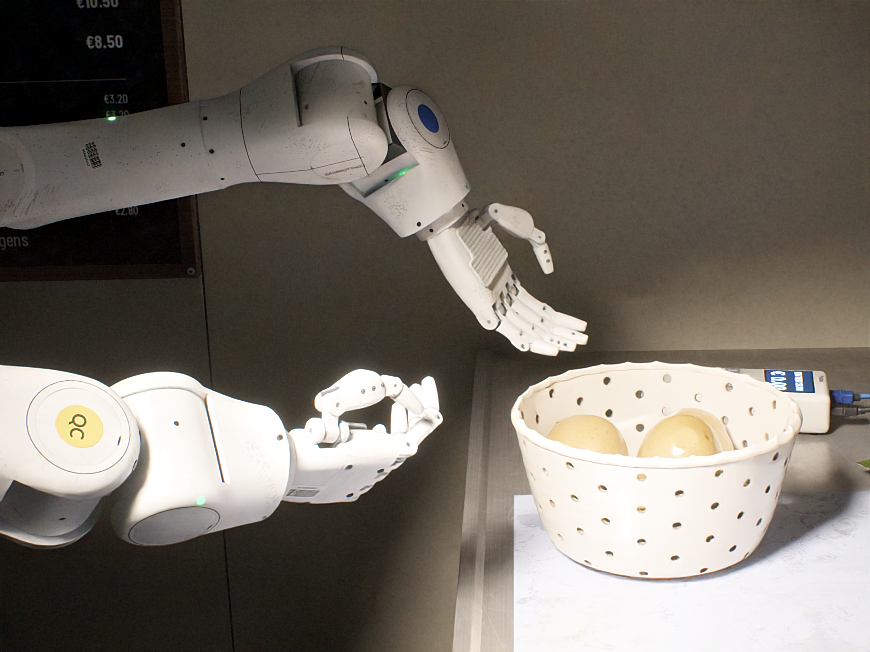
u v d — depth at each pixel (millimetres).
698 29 1779
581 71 1800
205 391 1024
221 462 1005
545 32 1789
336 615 2029
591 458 1205
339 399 1062
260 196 1864
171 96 1817
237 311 1910
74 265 1885
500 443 1573
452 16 1789
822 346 1886
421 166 1356
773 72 1790
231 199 1867
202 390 1022
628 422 1417
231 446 1013
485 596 1253
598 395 1410
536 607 1226
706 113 1808
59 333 1930
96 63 1809
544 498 1273
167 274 1883
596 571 1283
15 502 958
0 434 918
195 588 2027
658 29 1782
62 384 952
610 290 1878
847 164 1818
